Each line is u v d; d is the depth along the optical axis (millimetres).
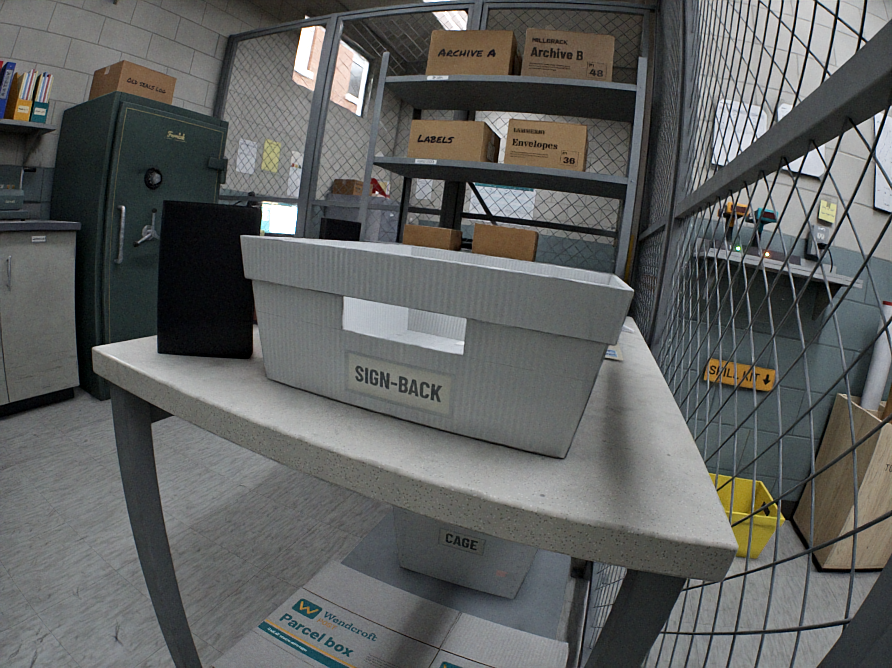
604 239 4999
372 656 623
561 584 919
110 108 1606
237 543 1168
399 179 5746
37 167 1749
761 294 1509
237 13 2803
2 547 738
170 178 2015
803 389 1477
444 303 293
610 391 474
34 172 1738
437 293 293
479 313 287
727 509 1548
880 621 94
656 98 1950
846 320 1386
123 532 1052
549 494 249
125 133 1688
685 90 953
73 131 1750
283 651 594
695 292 1599
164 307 382
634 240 3248
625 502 244
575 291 262
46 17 1425
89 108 1680
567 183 1883
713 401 1614
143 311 2014
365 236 4442
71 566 829
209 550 1104
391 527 1081
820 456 1414
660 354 1054
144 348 395
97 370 366
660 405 440
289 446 284
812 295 1433
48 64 1586
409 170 2136
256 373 385
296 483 1571
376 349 325
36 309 1499
